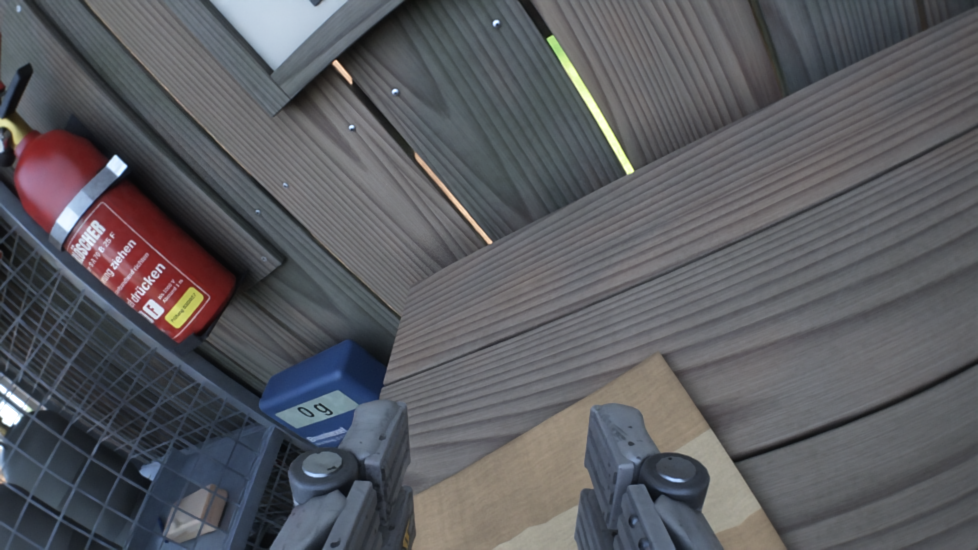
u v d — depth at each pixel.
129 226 0.411
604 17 0.344
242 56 0.356
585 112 0.403
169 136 0.445
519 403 0.300
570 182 0.454
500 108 0.408
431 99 0.407
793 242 0.245
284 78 0.370
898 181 0.217
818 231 0.238
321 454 0.091
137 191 0.437
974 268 0.157
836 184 0.248
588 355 0.292
